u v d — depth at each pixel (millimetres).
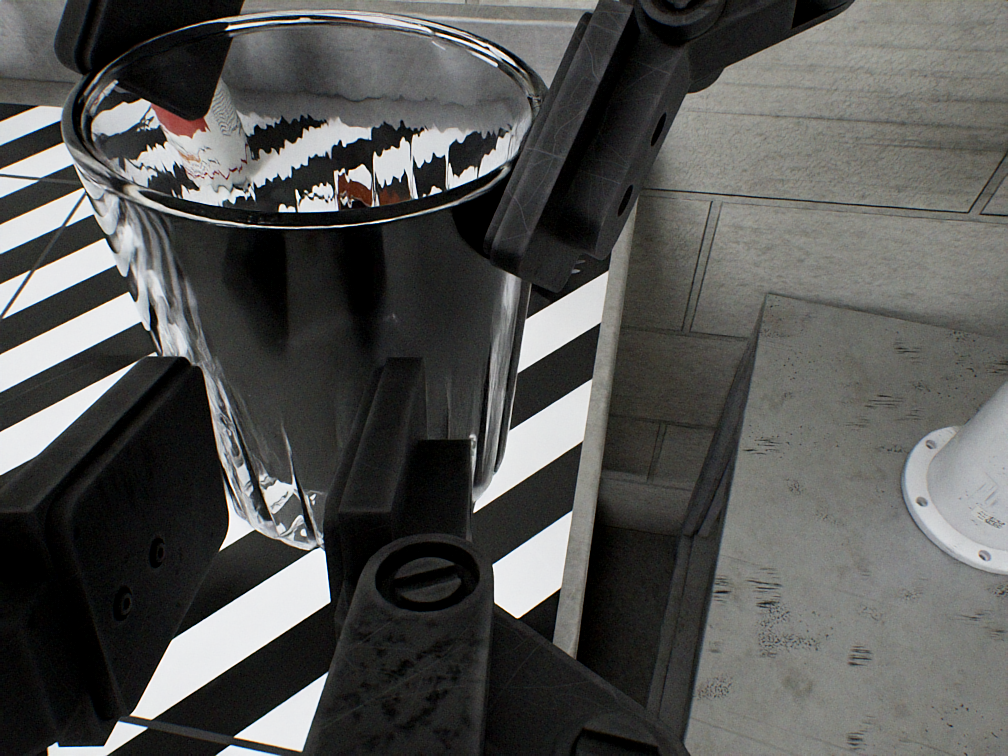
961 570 567
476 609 62
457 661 57
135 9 134
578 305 480
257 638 381
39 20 600
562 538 397
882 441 629
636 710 60
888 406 646
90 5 129
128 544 85
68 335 498
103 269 528
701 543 1156
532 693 61
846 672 535
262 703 364
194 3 145
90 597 77
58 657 75
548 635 371
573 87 104
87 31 130
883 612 555
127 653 85
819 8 112
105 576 80
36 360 488
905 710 519
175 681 372
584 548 395
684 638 1082
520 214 107
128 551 85
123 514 83
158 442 92
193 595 103
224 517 115
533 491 413
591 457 423
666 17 102
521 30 524
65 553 73
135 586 86
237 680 370
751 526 597
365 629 60
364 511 70
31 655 70
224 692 368
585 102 103
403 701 54
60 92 646
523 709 60
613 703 60
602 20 102
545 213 107
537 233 108
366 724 52
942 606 554
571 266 135
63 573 74
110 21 131
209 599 394
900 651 540
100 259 534
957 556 568
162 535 93
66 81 650
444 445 97
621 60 107
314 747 50
